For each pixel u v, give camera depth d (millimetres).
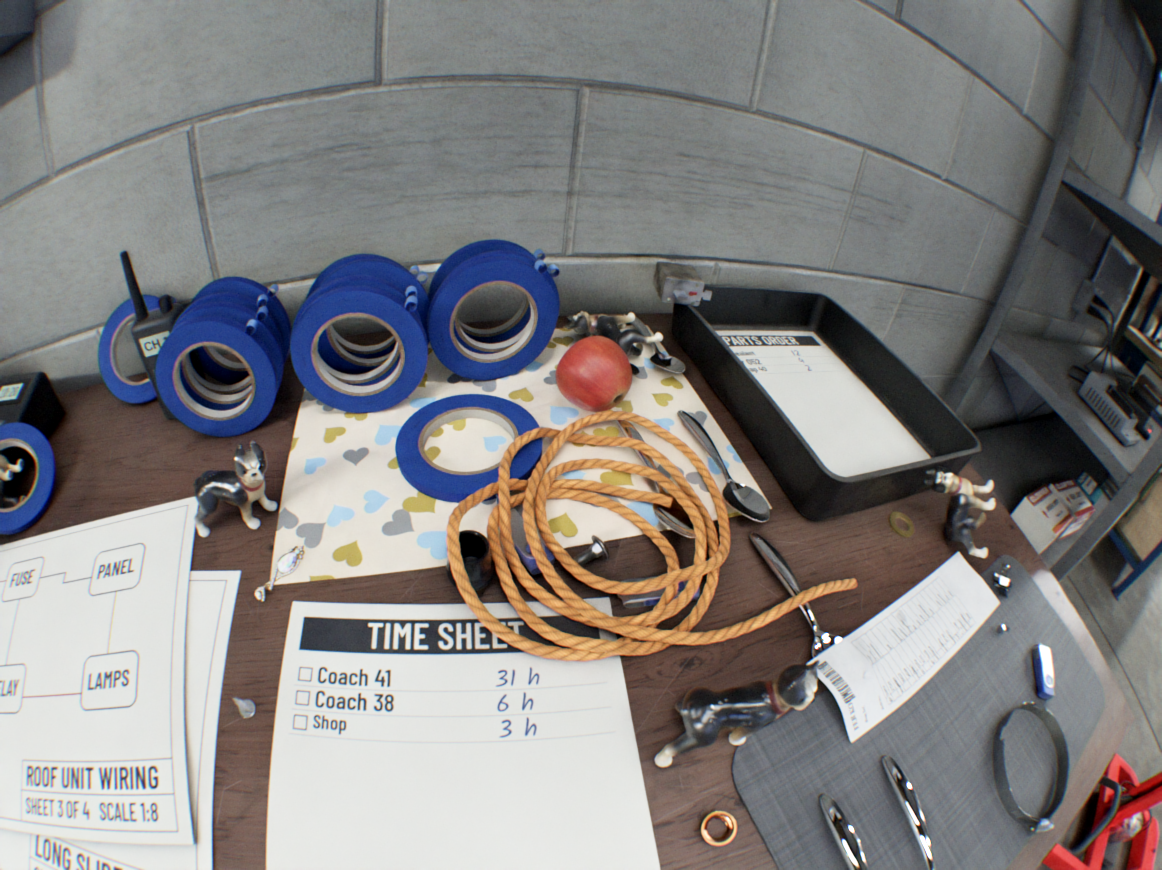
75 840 121
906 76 441
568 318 585
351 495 365
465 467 400
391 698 258
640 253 571
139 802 161
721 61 414
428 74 364
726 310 603
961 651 303
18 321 321
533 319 461
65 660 204
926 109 480
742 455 447
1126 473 520
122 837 139
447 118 403
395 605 302
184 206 359
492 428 437
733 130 478
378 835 198
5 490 263
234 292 377
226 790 192
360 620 290
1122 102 439
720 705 231
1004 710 261
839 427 490
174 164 324
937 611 331
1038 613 328
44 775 137
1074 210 665
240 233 407
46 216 272
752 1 363
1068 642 301
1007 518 423
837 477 349
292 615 283
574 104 426
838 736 259
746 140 490
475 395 450
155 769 181
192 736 208
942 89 456
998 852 178
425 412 427
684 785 239
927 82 447
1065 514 788
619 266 577
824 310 629
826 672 284
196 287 423
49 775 140
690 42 394
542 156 459
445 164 437
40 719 163
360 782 218
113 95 238
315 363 385
